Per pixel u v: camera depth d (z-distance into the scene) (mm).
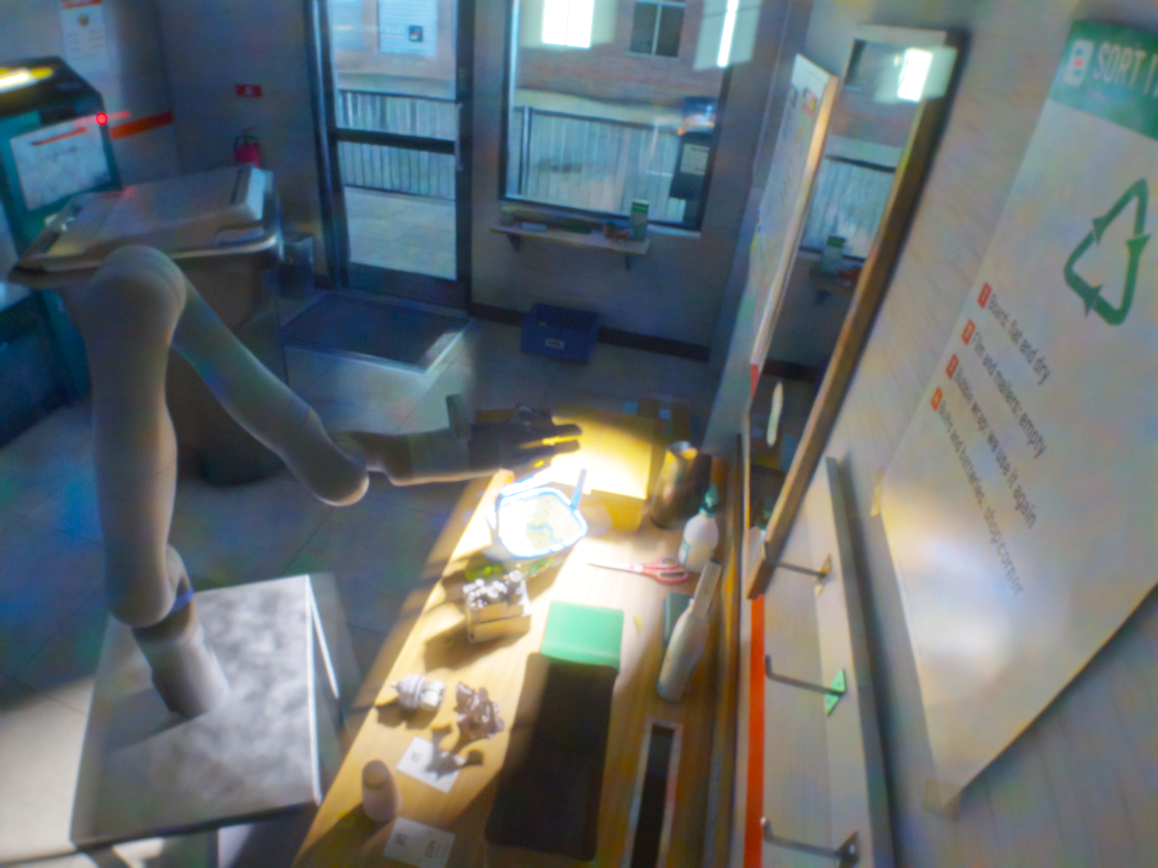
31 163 2447
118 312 570
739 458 1535
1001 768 307
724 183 3313
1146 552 236
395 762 960
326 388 3311
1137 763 214
